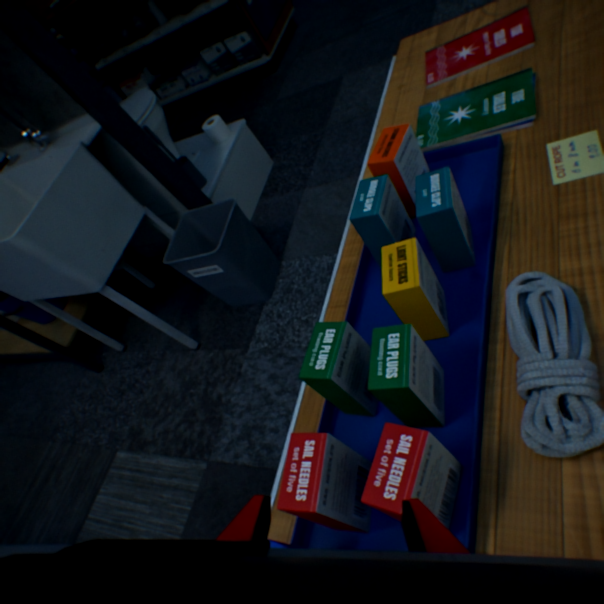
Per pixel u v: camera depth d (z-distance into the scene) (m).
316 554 0.067
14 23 1.488
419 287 0.404
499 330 0.456
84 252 1.664
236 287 1.965
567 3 0.685
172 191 2.011
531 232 0.501
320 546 0.420
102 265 1.725
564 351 0.379
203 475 1.695
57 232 1.580
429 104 0.692
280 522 0.454
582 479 0.358
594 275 0.442
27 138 1.789
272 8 3.324
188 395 1.962
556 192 0.514
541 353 0.383
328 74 2.958
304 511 0.340
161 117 2.236
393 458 0.329
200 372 2.006
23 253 1.531
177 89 3.684
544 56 0.647
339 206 2.183
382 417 0.460
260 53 3.281
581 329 0.403
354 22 3.188
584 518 0.345
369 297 0.553
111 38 3.542
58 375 2.519
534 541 0.351
